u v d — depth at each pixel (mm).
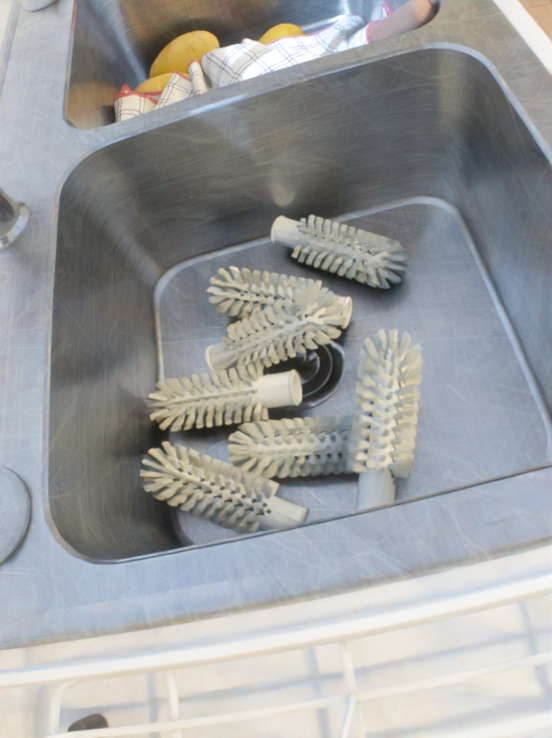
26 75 527
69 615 274
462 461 431
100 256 476
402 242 535
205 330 542
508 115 374
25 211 415
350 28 593
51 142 460
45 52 539
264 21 717
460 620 236
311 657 244
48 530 299
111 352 447
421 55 414
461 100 435
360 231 497
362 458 375
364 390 385
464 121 448
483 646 229
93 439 381
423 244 528
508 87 367
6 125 492
